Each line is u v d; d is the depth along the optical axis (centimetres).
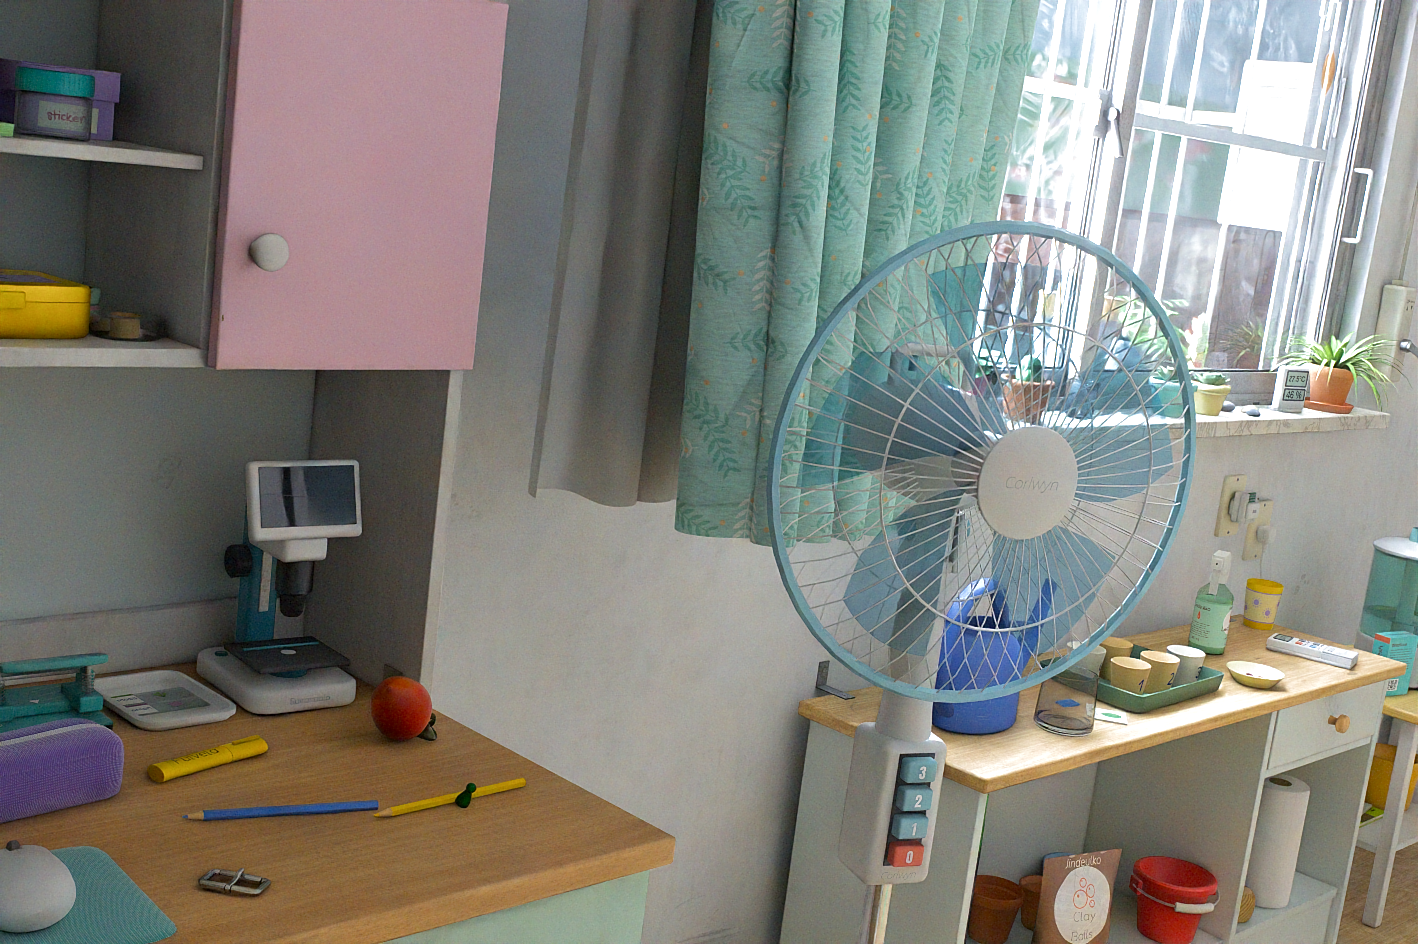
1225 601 306.2
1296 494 352.9
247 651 169.3
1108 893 274.0
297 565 167.4
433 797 150.8
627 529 223.5
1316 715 298.3
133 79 154.6
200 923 122.8
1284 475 347.5
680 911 246.7
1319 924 323.1
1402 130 351.4
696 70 185.3
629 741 232.1
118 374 167.8
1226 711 271.7
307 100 147.6
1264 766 288.7
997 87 194.4
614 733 229.7
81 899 123.6
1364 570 383.7
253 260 147.3
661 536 228.0
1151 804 303.3
